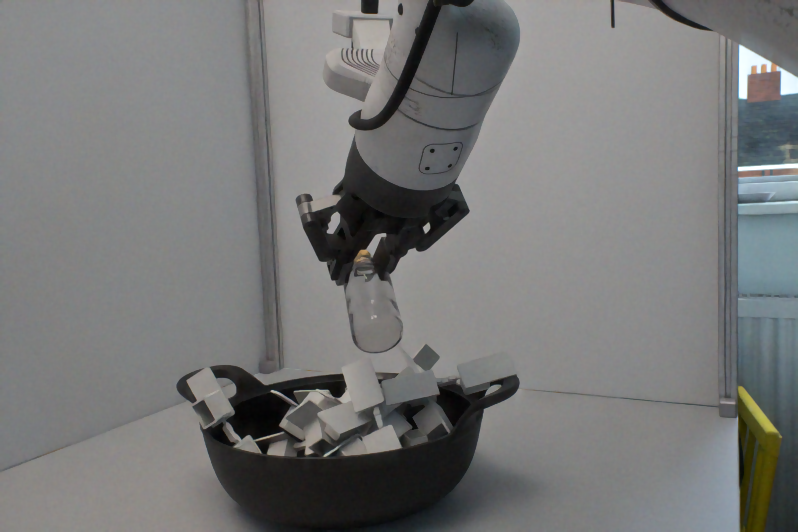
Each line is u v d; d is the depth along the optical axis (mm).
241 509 571
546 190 863
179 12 901
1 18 685
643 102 801
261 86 1025
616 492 575
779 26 118
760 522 1135
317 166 1014
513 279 893
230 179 992
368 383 555
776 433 1109
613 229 830
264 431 655
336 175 1001
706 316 793
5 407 689
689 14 160
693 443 682
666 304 811
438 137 387
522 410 810
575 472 620
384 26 484
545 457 659
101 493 618
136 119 836
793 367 1495
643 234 815
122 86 818
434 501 522
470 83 356
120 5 816
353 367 568
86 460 704
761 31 125
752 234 1590
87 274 774
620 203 824
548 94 850
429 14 309
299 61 1011
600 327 848
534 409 812
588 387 862
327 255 504
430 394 557
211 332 956
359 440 536
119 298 814
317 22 991
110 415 803
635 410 794
